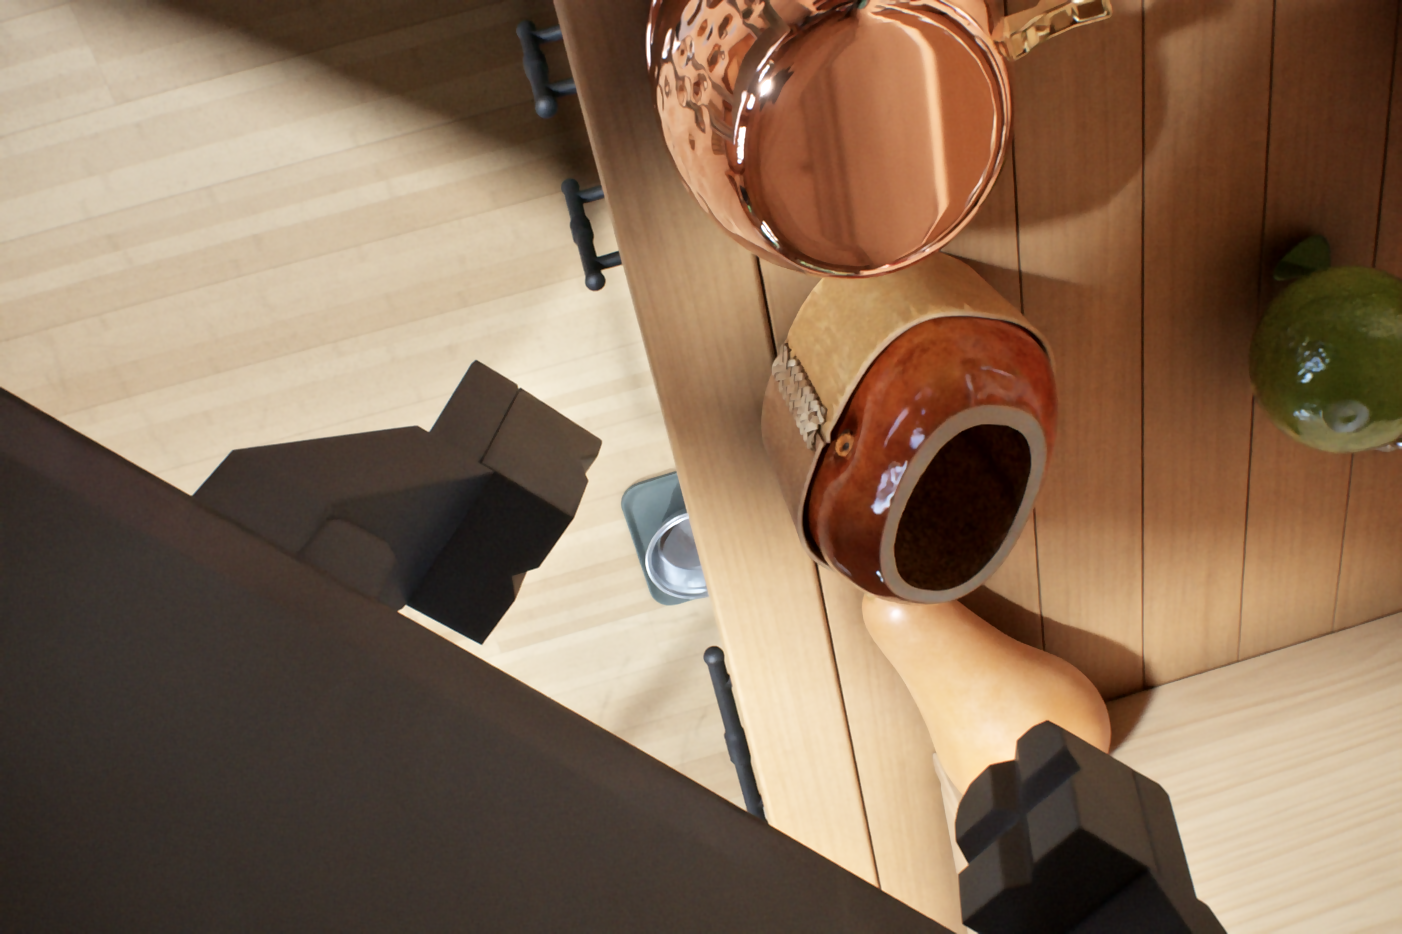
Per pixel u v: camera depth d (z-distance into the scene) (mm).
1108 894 126
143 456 1419
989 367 367
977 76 299
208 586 71
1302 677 552
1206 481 507
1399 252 463
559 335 1425
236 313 1347
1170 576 532
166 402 1388
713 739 1817
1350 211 450
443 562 116
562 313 1411
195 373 1376
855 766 566
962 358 368
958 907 631
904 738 558
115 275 1303
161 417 1397
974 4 299
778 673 524
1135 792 133
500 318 1401
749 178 303
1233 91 417
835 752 556
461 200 1322
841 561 401
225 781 63
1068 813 125
